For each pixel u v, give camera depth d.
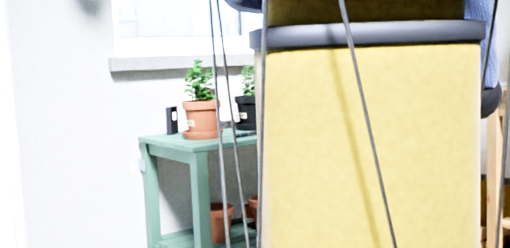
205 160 1.732
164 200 2.110
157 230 2.038
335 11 0.787
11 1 1.771
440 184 0.815
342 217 0.800
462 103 0.813
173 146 1.803
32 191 1.844
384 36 0.773
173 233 2.100
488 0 1.136
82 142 1.925
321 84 0.779
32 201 1.846
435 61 0.795
